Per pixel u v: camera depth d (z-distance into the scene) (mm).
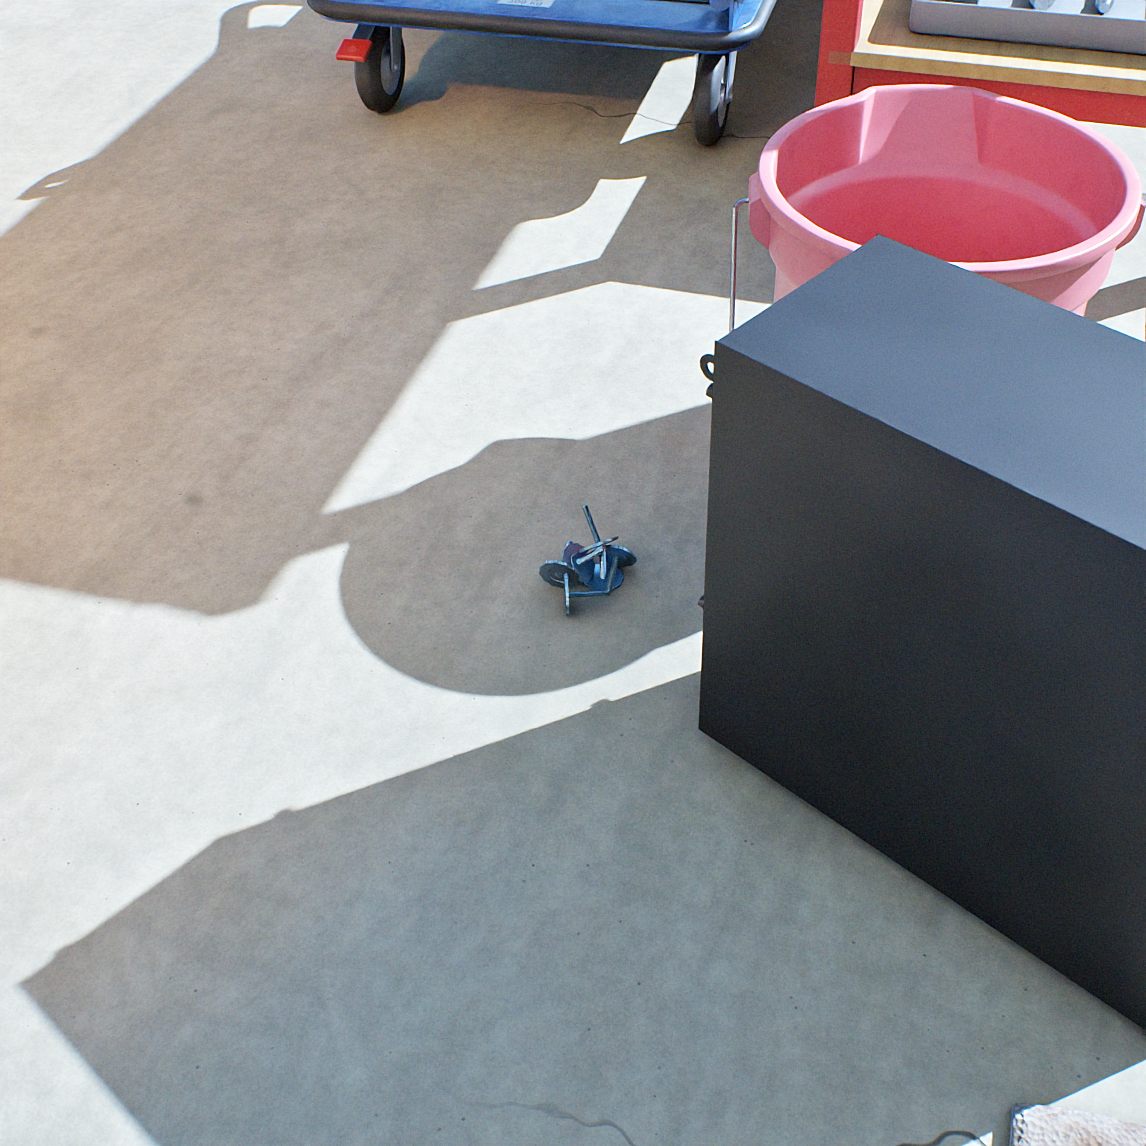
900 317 922
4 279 1736
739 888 1070
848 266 969
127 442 1492
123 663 1260
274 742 1188
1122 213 1181
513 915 1059
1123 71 1564
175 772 1168
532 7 1818
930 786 991
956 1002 997
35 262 1763
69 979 1031
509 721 1197
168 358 1602
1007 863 976
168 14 2317
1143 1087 948
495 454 1459
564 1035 988
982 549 840
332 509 1403
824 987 1008
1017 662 868
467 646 1262
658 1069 967
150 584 1333
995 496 811
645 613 1285
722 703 1123
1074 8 1681
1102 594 793
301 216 1826
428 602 1304
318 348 1608
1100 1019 984
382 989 1018
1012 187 1366
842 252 1157
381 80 1976
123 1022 1005
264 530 1384
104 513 1410
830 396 863
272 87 2106
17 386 1572
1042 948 997
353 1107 954
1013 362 883
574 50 2168
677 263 1716
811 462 905
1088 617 809
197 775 1165
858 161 1390
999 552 831
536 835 1111
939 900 1057
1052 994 999
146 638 1281
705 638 1093
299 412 1521
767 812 1121
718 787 1140
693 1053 975
